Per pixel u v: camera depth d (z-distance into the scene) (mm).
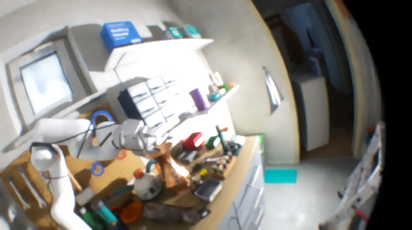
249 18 756
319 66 1555
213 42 1154
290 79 1074
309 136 957
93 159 389
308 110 876
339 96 1000
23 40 400
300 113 1065
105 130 390
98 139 401
